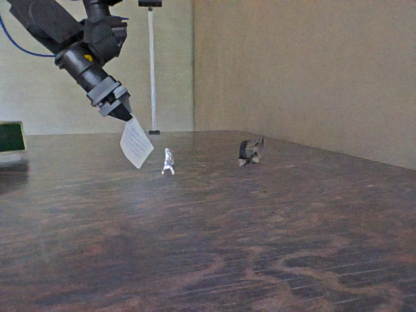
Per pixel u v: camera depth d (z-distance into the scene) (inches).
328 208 15.78
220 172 24.50
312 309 7.90
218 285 8.99
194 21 113.31
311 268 9.92
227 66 78.08
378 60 30.80
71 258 10.57
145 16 109.24
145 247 11.44
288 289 8.78
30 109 103.98
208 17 93.79
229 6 74.35
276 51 51.98
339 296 8.43
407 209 15.55
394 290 8.69
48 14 18.90
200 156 32.34
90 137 52.39
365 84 32.67
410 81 27.38
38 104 104.41
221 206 16.17
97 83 21.27
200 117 110.97
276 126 53.35
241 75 68.70
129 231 12.91
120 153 34.45
